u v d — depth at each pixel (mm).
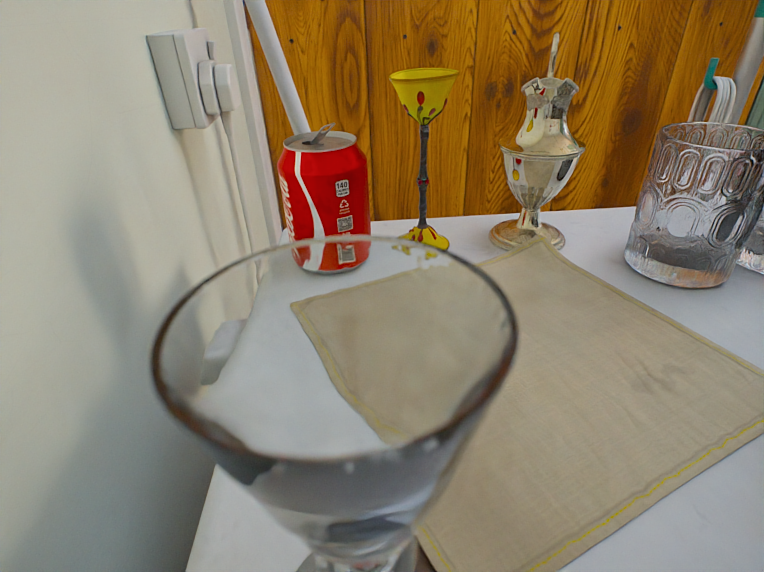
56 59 285
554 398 255
